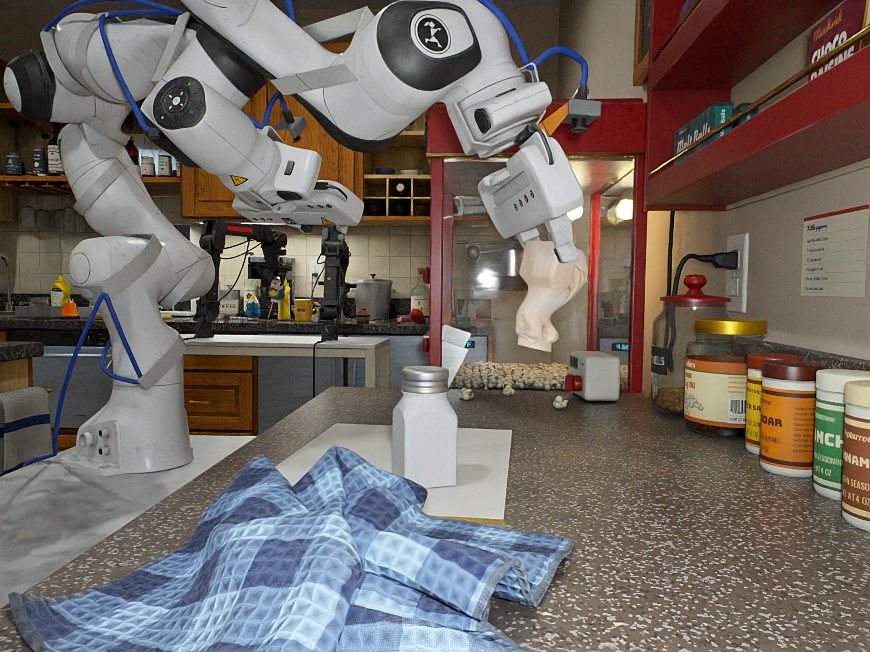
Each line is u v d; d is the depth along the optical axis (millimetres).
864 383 476
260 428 2864
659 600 356
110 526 857
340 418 829
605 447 694
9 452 1588
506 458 639
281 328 2810
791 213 813
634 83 1547
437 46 612
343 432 745
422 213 3367
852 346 679
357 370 2829
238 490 446
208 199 3112
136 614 331
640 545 431
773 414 601
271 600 292
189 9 619
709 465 629
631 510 498
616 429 783
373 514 436
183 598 338
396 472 559
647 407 931
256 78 875
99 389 2891
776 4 698
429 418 536
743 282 942
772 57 853
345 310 3323
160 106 780
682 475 594
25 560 754
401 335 2811
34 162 3349
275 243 2790
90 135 1142
